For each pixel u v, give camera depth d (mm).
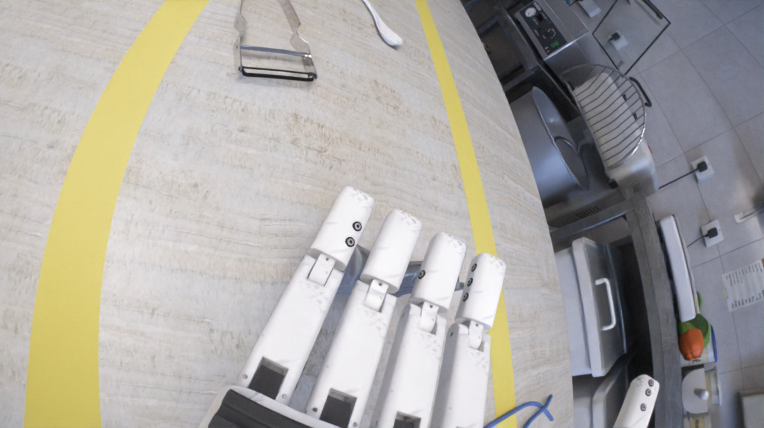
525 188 446
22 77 83
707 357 561
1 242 66
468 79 466
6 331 58
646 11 764
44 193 88
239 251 162
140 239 125
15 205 75
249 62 209
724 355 583
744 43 586
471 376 92
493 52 1813
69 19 108
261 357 72
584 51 910
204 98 175
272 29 237
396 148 282
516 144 491
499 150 432
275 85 219
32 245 78
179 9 176
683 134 866
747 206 614
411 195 271
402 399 79
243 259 162
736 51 621
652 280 500
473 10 2011
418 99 340
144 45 150
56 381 67
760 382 444
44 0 93
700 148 798
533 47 1062
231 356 136
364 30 329
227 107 186
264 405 56
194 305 134
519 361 290
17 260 71
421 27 440
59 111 101
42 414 57
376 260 109
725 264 665
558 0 921
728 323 605
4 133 74
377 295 104
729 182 684
